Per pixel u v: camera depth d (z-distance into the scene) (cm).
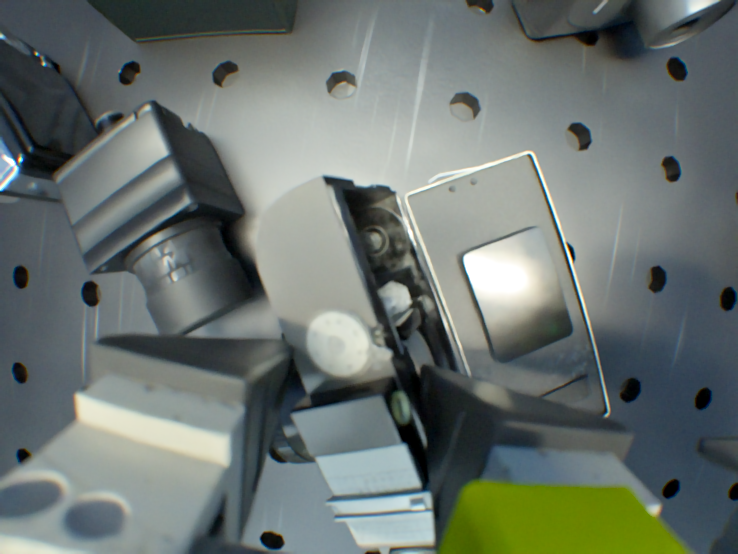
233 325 15.8
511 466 5.0
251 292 13.3
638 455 16.3
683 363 15.8
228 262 12.7
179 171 10.6
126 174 10.5
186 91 14.7
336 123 14.9
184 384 5.2
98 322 15.8
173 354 5.4
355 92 14.7
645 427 16.2
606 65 14.4
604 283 15.5
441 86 14.7
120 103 14.8
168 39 14.4
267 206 15.3
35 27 14.3
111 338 5.3
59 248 15.5
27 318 15.9
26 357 16.1
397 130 14.9
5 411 16.5
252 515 16.8
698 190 14.9
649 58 14.3
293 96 14.8
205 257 12.1
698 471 16.5
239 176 15.1
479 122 14.8
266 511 16.7
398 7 14.3
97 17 14.2
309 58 14.6
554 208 15.2
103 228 10.7
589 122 14.7
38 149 10.1
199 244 12.1
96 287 16.8
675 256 15.3
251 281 15.6
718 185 14.9
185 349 6.0
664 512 16.7
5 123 9.5
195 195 10.8
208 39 14.5
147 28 13.3
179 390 5.2
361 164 15.1
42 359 16.1
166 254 11.5
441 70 14.6
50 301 15.8
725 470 16.5
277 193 15.2
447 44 14.5
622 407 16.1
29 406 16.4
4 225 15.4
